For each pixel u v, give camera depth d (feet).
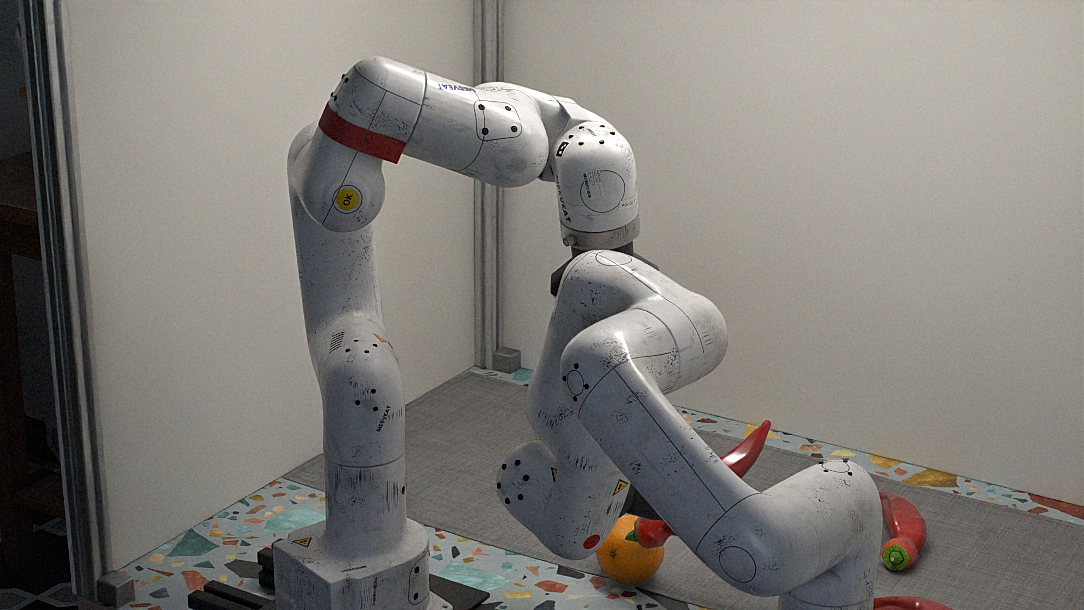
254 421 7.067
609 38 7.612
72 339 5.997
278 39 6.747
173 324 6.553
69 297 5.946
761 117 7.343
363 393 5.617
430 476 7.291
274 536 6.809
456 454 7.487
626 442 4.802
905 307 7.251
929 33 6.863
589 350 4.878
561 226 5.747
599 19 7.611
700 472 4.691
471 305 8.271
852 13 7.004
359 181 5.390
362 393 5.617
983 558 6.686
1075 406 6.992
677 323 5.039
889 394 7.404
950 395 7.260
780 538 4.631
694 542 4.738
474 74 7.912
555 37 7.752
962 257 7.059
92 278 6.155
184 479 6.773
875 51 7.000
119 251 6.242
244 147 6.700
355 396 5.620
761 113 7.338
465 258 8.151
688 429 4.748
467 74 7.877
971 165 6.929
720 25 7.320
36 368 12.806
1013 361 7.073
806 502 4.738
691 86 7.472
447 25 7.674
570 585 6.480
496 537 6.808
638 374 4.820
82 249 5.949
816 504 4.747
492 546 6.750
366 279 5.972
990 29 6.734
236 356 6.895
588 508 5.446
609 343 4.877
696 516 4.699
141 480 6.568
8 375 11.033
